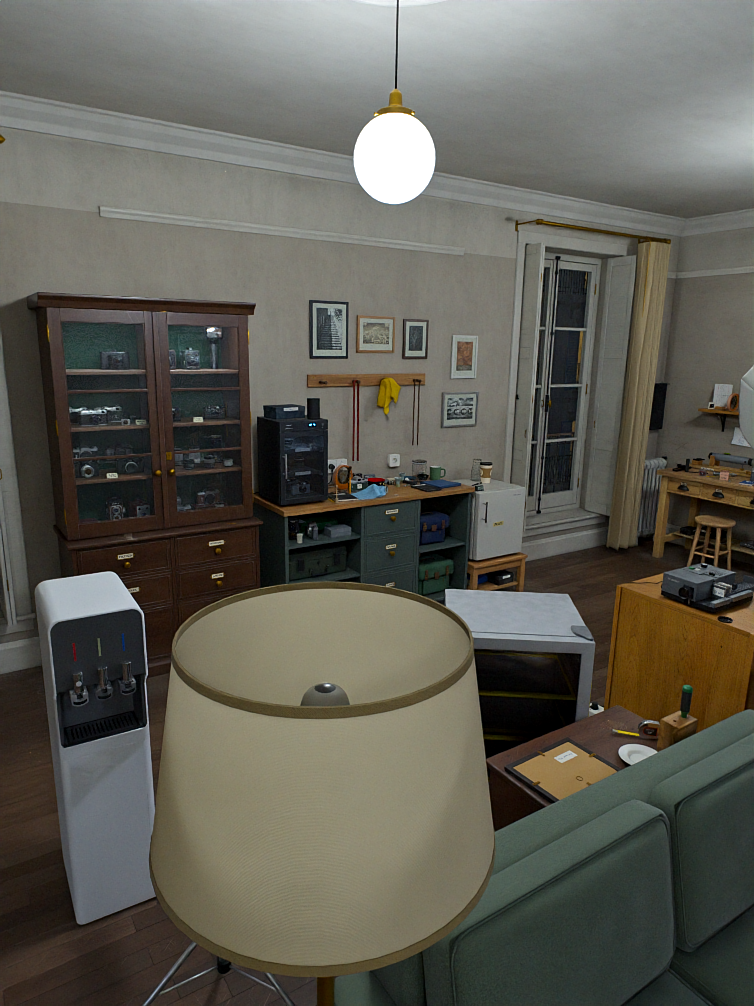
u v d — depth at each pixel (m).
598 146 3.819
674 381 6.262
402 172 2.003
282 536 3.940
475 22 2.382
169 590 3.672
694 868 1.529
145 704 2.087
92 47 2.635
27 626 3.742
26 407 3.529
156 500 3.613
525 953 1.228
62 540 3.451
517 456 5.435
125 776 2.090
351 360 4.510
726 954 1.568
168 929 2.120
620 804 1.574
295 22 2.403
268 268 4.074
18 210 3.332
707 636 2.592
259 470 4.143
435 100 3.145
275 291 4.127
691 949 1.555
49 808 2.658
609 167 4.258
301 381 4.345
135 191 3.596
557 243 5.257
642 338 5.548
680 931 1.536
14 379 3.473
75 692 1.912
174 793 0.620
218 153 3.756
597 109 3.228
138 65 2.800
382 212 4.407
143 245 3.672
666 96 3.048
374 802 0.564
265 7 2.299
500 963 1.196
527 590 5.128
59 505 3.529
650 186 4.736
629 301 5.659
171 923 2.142
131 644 1.992
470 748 0.638
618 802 1.581
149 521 3.617
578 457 6.260
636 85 2.927
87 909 2.118
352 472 4.697
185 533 3.634
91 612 1.923
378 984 1.304
